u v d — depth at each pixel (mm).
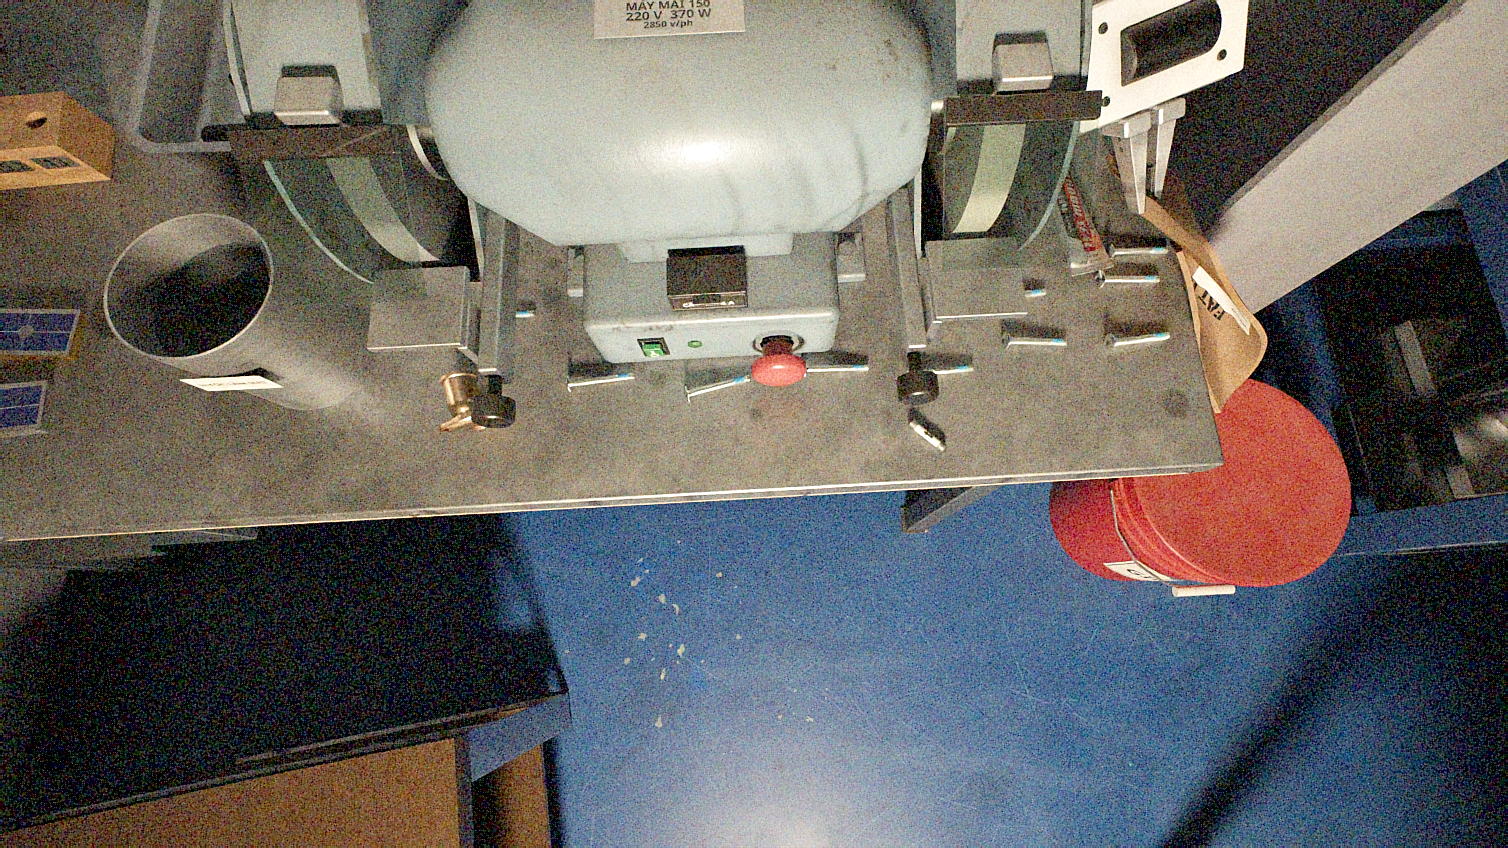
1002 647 1221
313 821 755
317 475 489
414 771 767
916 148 348
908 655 1218
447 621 1238
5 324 509
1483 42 440
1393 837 1142
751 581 1253
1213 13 414
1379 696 1197
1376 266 1187
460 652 1224
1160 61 423
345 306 485
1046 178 334
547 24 304
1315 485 930
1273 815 1150
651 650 1223
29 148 513
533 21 304
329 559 1267
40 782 1131
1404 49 446
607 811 1156
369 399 504
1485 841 1141
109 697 1209
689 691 1205
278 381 448
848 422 497
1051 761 1172
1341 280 1181
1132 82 434
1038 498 1289
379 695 1206
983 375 506
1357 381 1134
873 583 1251
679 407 501
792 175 332
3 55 581
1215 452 490
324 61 288
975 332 515
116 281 411
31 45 584
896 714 1193
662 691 1205
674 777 1169
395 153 288
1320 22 618
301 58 288
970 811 1153
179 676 1217
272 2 285
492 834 1003
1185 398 500
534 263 531
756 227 369
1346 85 593
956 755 1176
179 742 1189
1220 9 426
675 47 303
